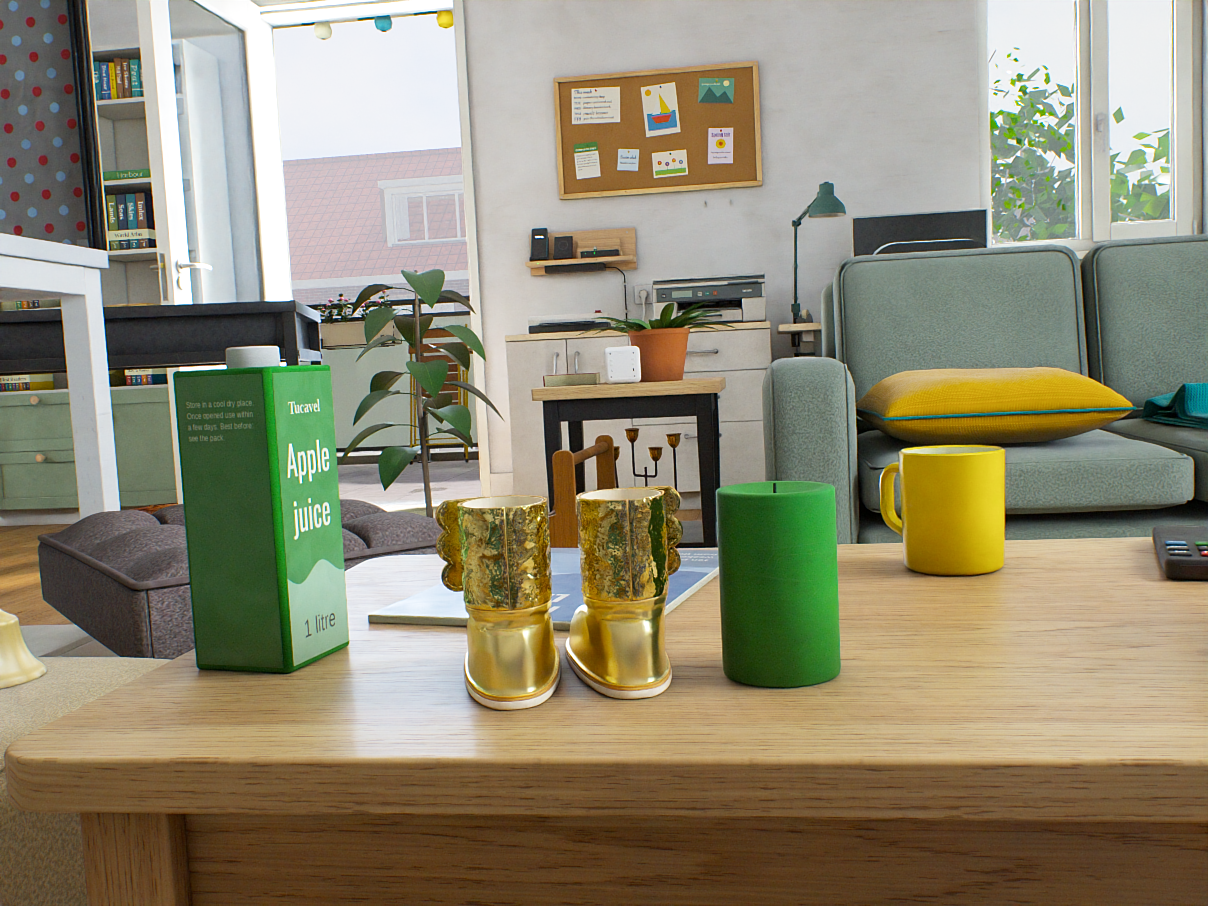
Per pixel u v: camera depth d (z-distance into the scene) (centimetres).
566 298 490.2
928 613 74.8
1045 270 245.3
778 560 58.9
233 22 471.1
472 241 492.0
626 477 445.2
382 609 81.4
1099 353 244.1
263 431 66.0
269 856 57.8
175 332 220.2
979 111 467.0
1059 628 69.2
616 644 59.2
